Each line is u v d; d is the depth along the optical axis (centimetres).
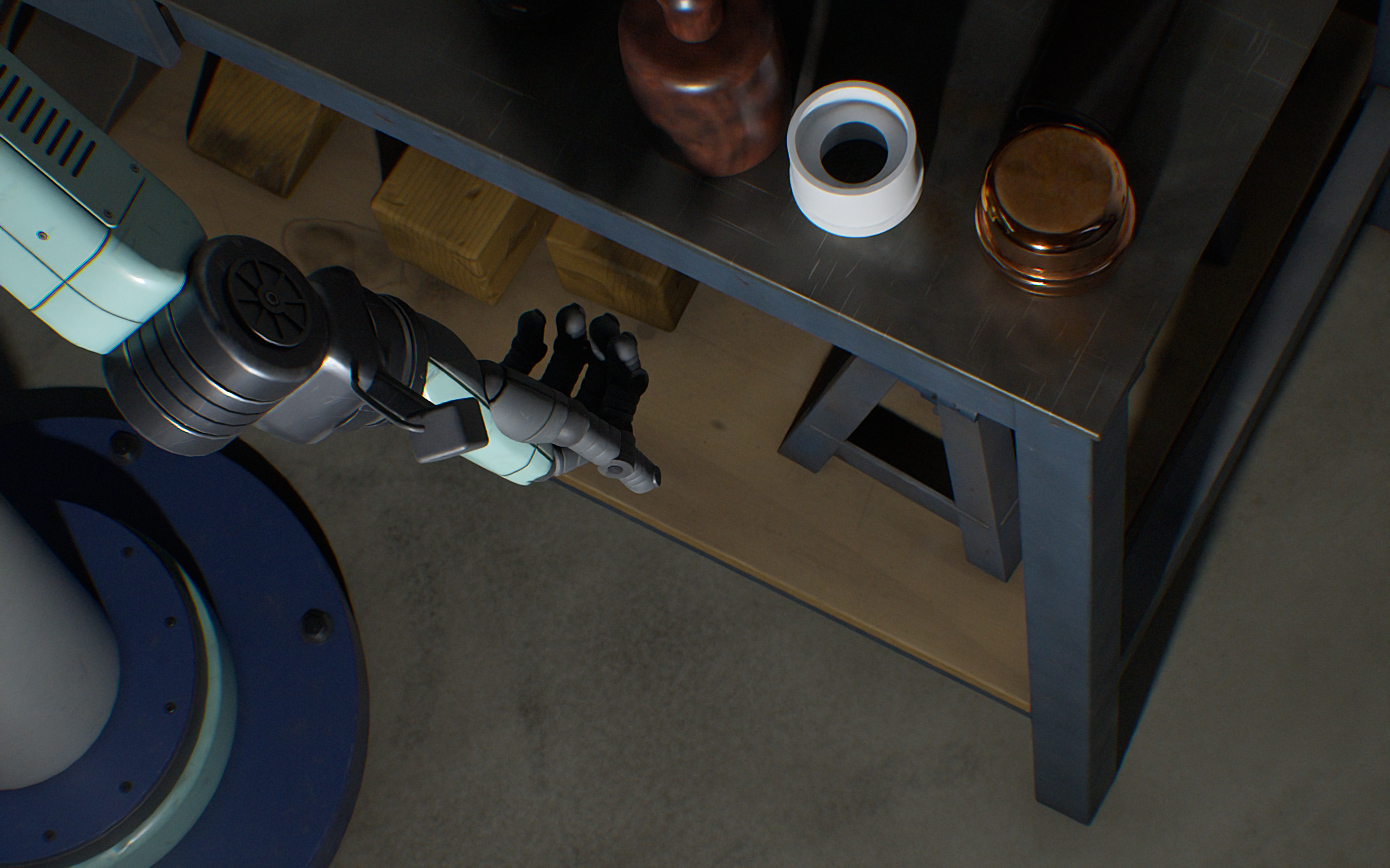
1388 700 245.8
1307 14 169.4
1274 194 235.0
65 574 232.2
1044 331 165.2
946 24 171.4
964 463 220.8
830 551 229.7
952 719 249.1
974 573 228.0
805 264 167.8
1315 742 245.4
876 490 230.8
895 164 166.0
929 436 231.7
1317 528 250.9
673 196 169.8
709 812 248.8
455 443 139.8
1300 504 251.7
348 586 257.9
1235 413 229.8
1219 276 233.3
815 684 251.2
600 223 181.1
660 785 249.9
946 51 170.9
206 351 139.5
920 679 250.4
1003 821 246.0
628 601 255.0
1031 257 162.4
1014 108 169.4
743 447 233.0
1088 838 244.9
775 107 165.5
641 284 229.2
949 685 250.0
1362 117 236.2
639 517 233.5
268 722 250.0
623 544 256.6
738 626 253.4
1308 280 232.5
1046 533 187.8
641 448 233.8
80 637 232.8
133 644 243.2
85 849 239.6
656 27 161.4
